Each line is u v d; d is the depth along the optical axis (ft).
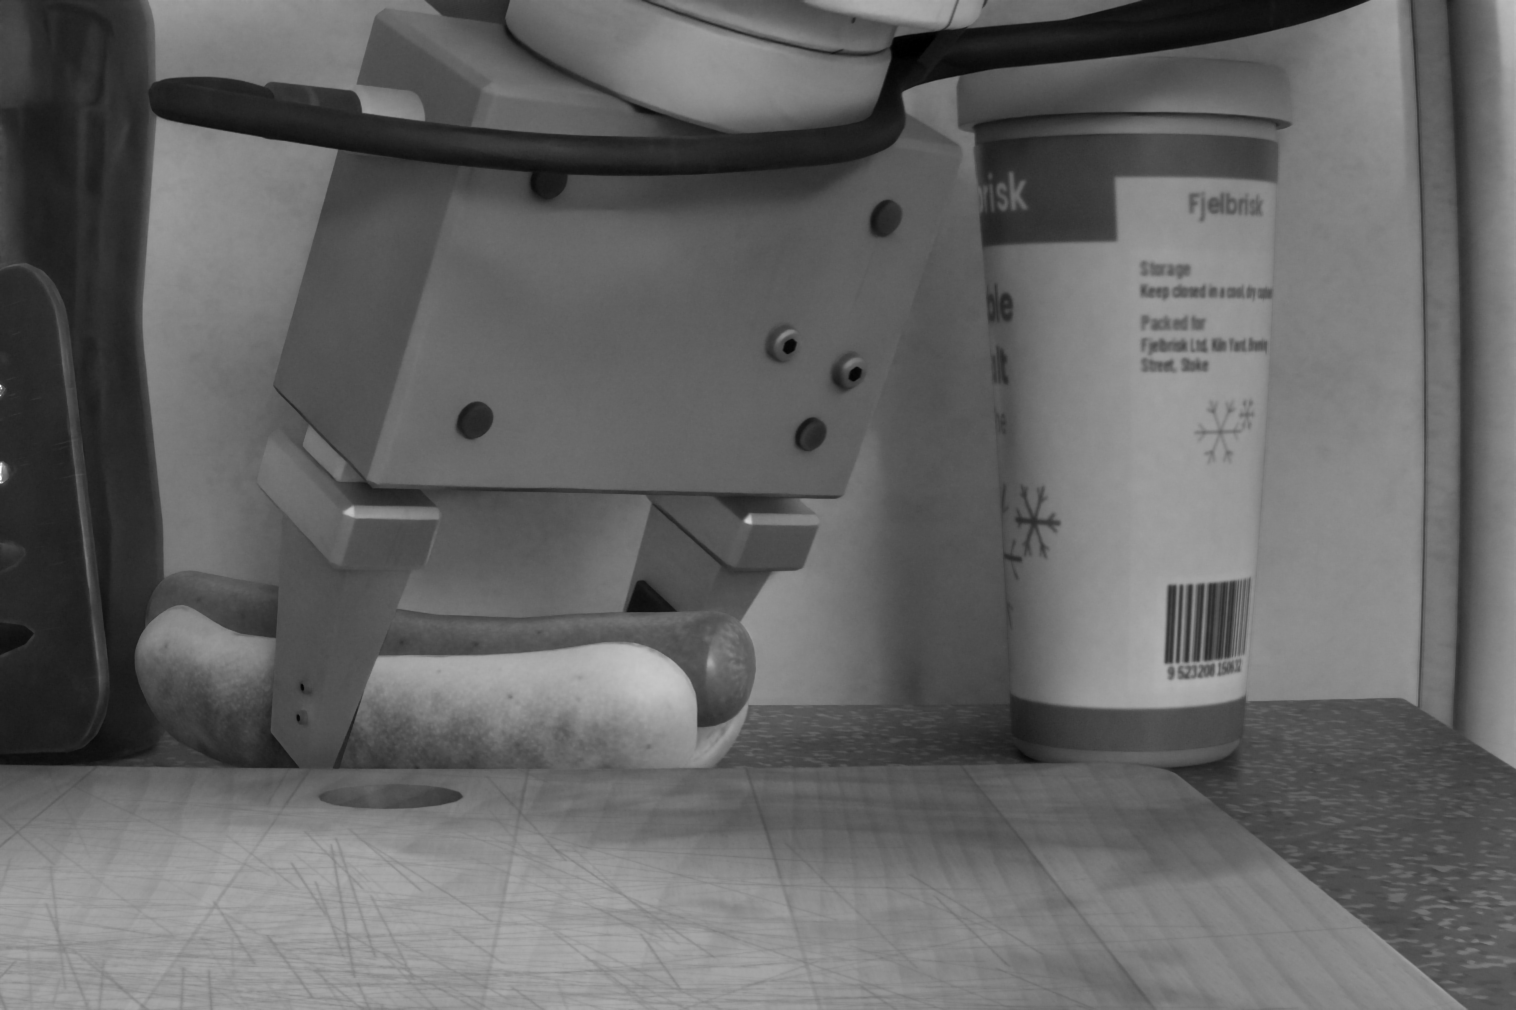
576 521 2.125
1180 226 1.575
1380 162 1.945
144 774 1.380
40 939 0.993
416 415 1.381
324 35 2.160
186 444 2.203
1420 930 1.119
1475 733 1.950
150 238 2.203
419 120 1.351
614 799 1.269
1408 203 1.942
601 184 1.358
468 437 1.395
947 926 0.959
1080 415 1.613
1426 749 1.623
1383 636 1.960
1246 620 1.629
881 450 2.061
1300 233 1.966
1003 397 1.677
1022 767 1.310
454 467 1.408
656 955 0.938
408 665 1.539
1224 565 1.604
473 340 1.372
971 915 0.975
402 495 1.441
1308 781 1.537
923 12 1.286
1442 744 1.638
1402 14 1.936
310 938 0.986
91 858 1.153
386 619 1.476
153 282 2.204
